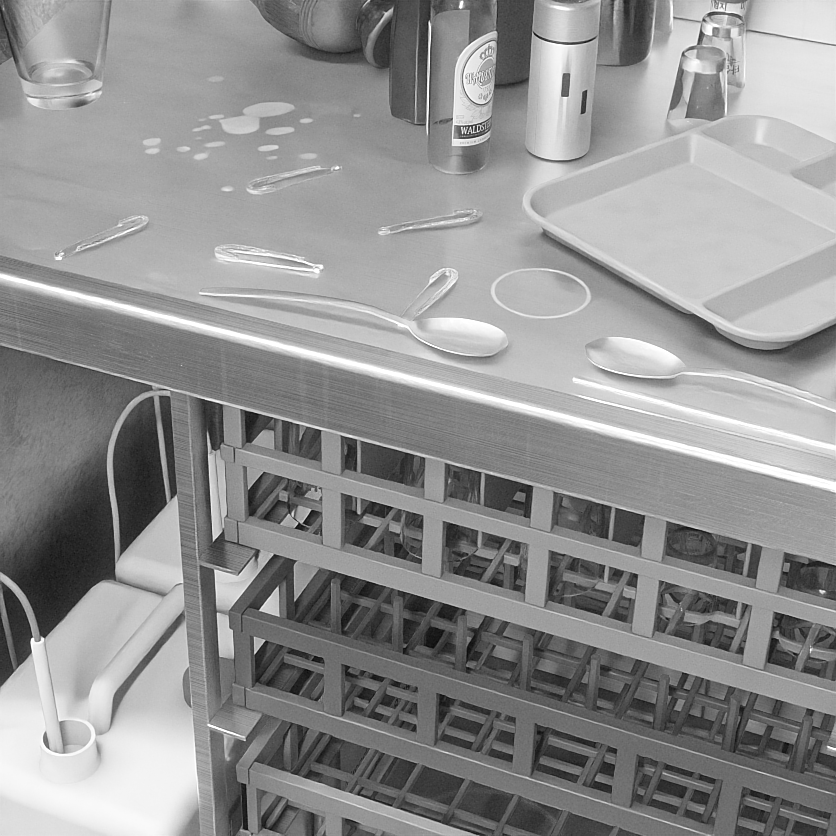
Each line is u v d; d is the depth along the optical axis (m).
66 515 1.807
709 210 1.301
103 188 1.315
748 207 1.306
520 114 1.440
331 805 1.470
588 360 1.132
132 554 1.788
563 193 1.296
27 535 1.743
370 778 1.992
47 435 1.733
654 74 1.514
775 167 1.320
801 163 1.326
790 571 1.537
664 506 1.057
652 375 1.115
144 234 1.257
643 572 1.211
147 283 1.200
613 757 1.397
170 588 1.765
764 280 1.185
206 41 1.552
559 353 1.138
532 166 1.361
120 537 1.932
